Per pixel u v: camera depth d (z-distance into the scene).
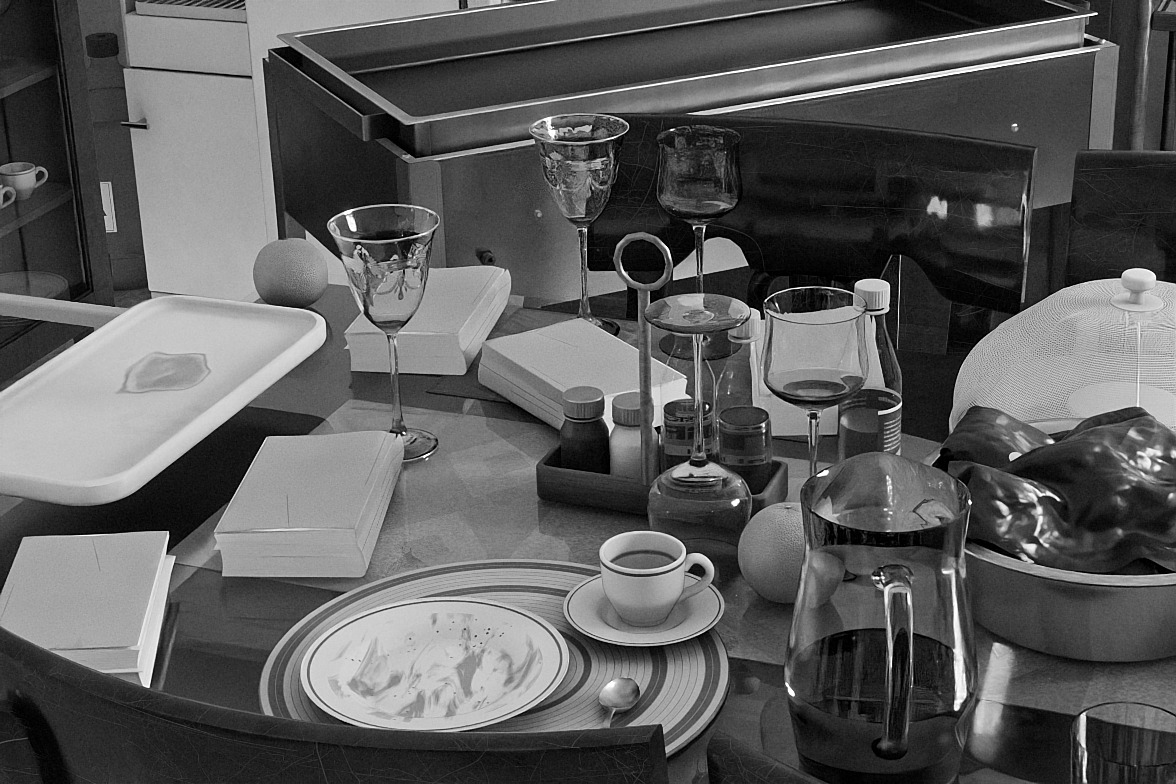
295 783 1.234
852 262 2.260
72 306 2.177
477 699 1.538
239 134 4.104
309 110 2.819
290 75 2.794
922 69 2.815
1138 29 3.330
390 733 1.214
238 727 1.228
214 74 4.088
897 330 3.544
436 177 2.535
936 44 2.811
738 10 3.198
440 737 1.208
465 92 2.880
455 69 2.986
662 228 2.303
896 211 2.228
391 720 1.498
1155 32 3.792
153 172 4.208
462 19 3.016
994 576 1.580
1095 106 2.916
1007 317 3.603
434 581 1.712
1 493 1.781
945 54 2.822
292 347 2.002
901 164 2.217
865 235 2.249
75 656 1.563
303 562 1.729
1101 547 1.589
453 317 2.117
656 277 2.324
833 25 3.147
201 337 2.062
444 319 2.113
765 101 2.706
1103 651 1.572
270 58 2.859
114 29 4.559
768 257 2.291
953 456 1.693
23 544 1.706
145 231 4.268
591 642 1.619
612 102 2.637
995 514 1.573
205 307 2.122
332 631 1.607
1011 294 2.164
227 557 1.732
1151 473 1.631
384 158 2.588
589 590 1.663
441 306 2.148
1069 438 1.662
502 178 2.574
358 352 2.105
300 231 3.074
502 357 2.028
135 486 1.777
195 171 4.172
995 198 2.162
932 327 3.664
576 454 1.840
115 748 1.284
